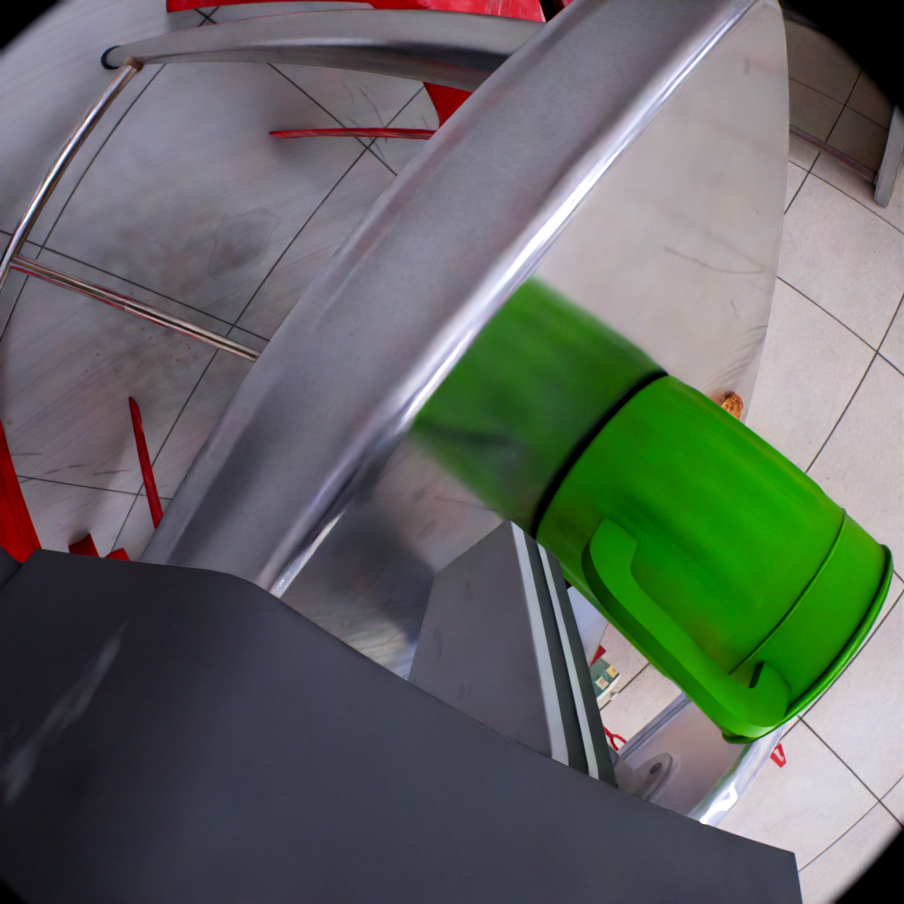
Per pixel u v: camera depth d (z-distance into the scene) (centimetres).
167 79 51.9
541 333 9.5
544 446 13.1
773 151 11.3
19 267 40.9
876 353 70.5
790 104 79.4
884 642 63.3
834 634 10.4
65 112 45.3
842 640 10.3
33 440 74.2
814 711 68.0
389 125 81.3
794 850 61.7
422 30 12.7
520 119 8.0
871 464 69.7
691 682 9.9
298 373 9.4
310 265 93.2
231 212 75.1
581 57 7.6
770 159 11.5
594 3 7.7
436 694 7.6
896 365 67.9
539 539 17.1
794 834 62.9
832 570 11.1
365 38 14.4
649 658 15.2
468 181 8.3
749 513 12.5
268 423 9.6
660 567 13.4
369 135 58.0
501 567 8.8
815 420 76.3
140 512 102.6
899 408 67.2
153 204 65.0
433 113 84.6
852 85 69.5
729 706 9.4
